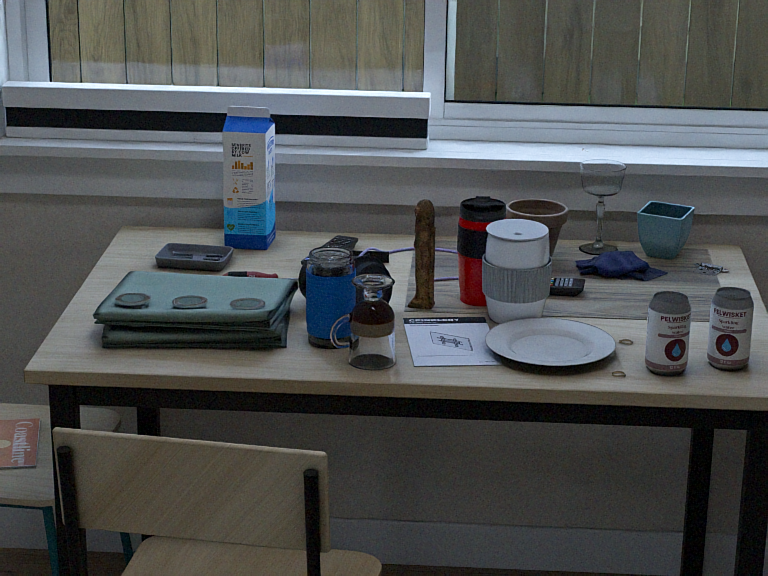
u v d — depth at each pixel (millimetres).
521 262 2859
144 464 2342
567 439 3576
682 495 3602
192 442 2314
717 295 2718
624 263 3152
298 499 2320
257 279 2965
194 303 2819
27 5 3471
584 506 3624
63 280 3531
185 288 2936
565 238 3433
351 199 3418
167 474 2342
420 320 2930
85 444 2345
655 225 3218
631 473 3593
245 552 2785
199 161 3412
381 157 3355
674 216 3283
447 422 3581
